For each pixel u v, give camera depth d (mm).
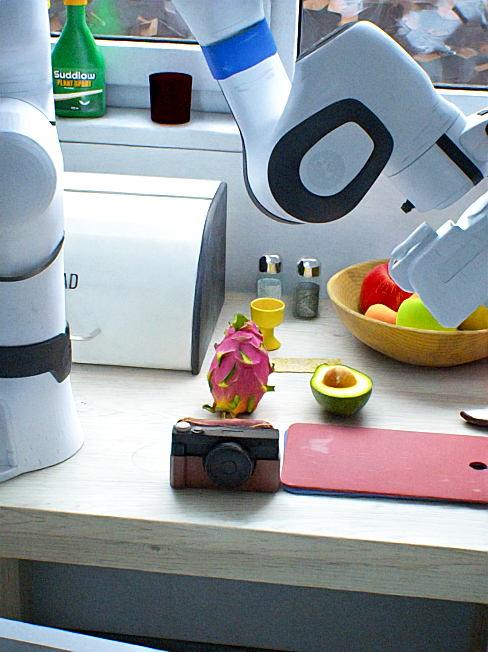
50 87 1194
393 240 1716
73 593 2033
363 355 1554
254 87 1098
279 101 1107
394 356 1500
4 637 774
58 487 1217
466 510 1200
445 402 1431
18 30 1088
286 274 1756
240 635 2025
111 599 2028
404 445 1309
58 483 1224
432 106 1018
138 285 1475
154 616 2031
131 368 1493
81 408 1385
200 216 1528
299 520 1173
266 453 1202
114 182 1623
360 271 1644
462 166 1017
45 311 1207
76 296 1480
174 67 1754
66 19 1699
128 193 1582
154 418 1368
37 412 1236
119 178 1643
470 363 1541
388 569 1200
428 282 1068
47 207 1099
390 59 1004
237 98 1100
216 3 1017
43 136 1093
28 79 1165
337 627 1994
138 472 1251
